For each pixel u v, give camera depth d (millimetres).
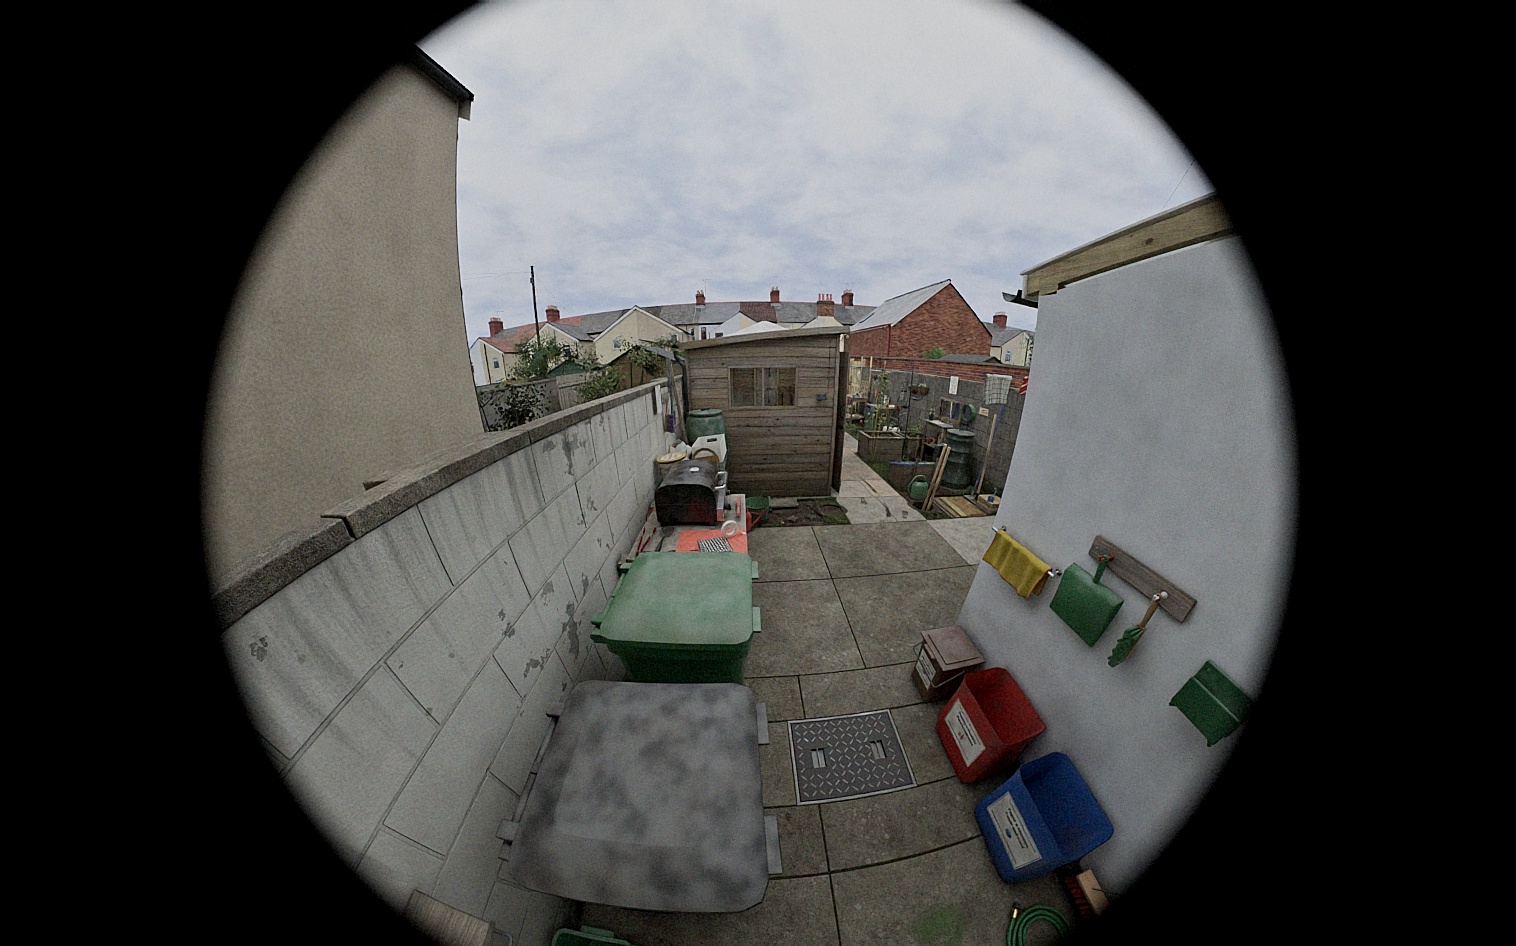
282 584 215
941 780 1117
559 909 556
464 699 536
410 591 454
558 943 446
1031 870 551
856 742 1372
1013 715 1095
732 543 1688
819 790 1164
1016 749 929
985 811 864
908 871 785
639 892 315
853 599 2415
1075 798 658
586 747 540
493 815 499
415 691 416
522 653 783
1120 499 741
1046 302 959
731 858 373
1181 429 521
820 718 1522
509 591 768
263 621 181
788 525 3562
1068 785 708
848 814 1046
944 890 685
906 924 605
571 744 543
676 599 1006
